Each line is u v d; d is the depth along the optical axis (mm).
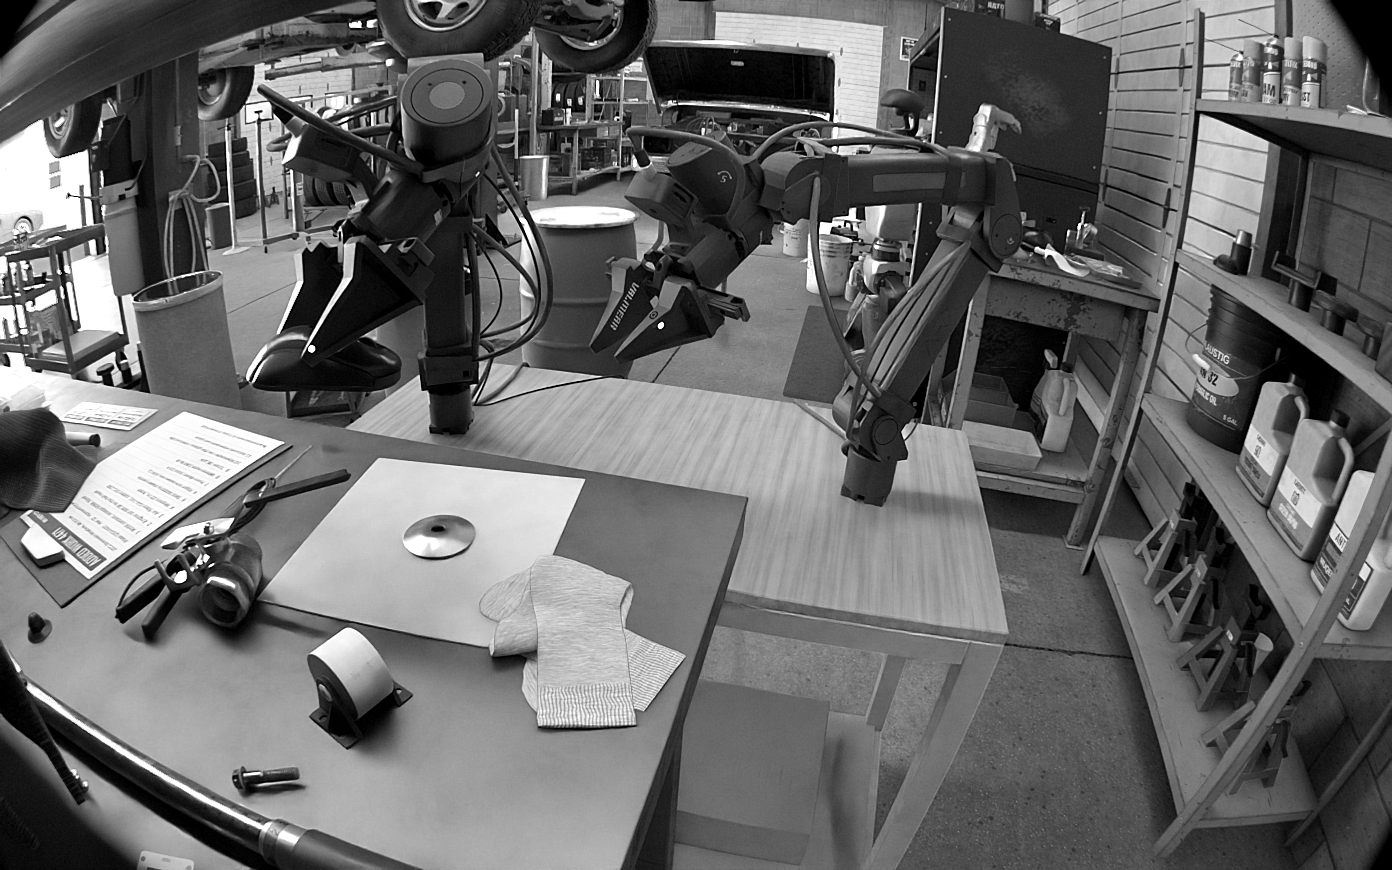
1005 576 2006
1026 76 2106
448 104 401
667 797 761
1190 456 1387
